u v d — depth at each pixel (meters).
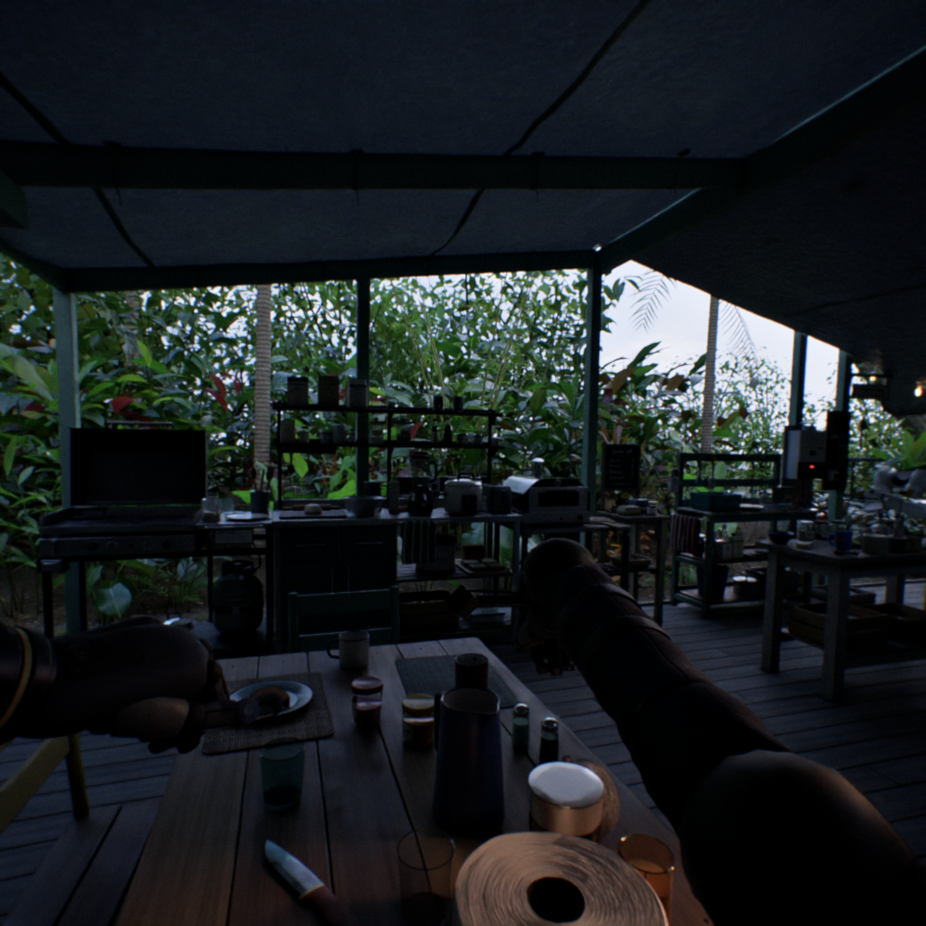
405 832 0.886
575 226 3.678
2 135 1.984
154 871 0.802
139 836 1.274
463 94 1.981
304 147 2.274
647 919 0.402
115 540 3.013
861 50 2.134
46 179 2.103
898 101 2.302
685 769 0.306
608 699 0.386
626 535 3.997
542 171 2.684
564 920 0.440
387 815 0.926
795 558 3.213
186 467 3.634
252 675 1.476
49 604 2.956
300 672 1.502
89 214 2.594
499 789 0.906
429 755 1.109
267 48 1.599
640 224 3.915
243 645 3.294
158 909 0.739
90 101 1.783
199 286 3.622
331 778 1.027
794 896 0.222
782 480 5.130
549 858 0.460
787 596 4.663
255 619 3.437
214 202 2.610
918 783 2.305
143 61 1.574
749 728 0.307
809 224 3.431
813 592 5.103
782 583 3.346
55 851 1.231
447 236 3.371
